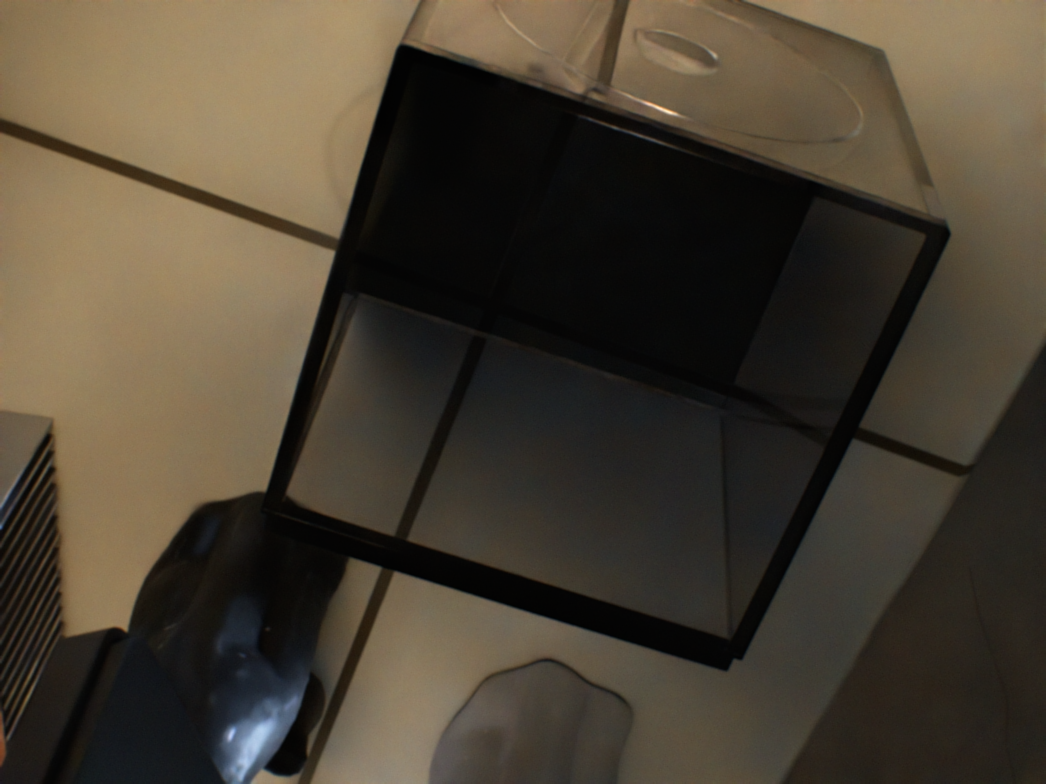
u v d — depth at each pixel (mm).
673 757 364
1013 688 1393
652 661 351
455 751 348
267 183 305
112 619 358
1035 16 278
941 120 289
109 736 138
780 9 282
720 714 357
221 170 304
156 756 146
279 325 319
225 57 294
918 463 323
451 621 350
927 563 1338
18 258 316
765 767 363
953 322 308
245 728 294
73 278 318
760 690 353
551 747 334
